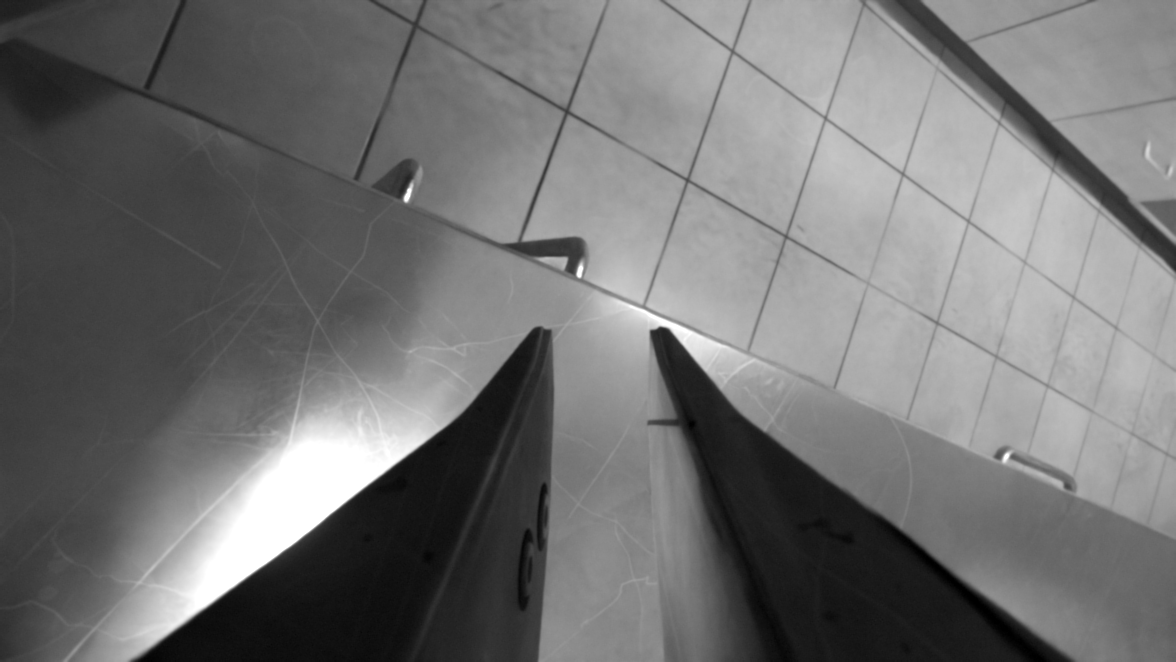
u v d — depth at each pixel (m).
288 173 0.192
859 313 1.588
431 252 0.213
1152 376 2.294
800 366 1.514
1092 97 1.544
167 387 0.182
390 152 1.055
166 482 0.184
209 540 0.191
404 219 0.208
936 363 1.740
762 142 1.403
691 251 1.344
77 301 0.171
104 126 0.171
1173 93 1.441
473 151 1.117
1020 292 1.887
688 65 1.300
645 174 1.277
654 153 1.282
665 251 1.315
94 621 0.180
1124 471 2.263
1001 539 0.378
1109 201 2.063
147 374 0.180
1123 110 1.551
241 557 0.195
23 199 0.165
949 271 1.731
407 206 0.208
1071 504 0.410
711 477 0.055
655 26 1.258
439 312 0.216
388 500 0.051
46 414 0.171
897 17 1.557
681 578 0.065
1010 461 1.940
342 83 1.014
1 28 0.133
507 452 0.059
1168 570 0.482
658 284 1.314
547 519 0.081
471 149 1.115
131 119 0.173
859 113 1.528
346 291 0.202
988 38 1.472
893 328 1.649
